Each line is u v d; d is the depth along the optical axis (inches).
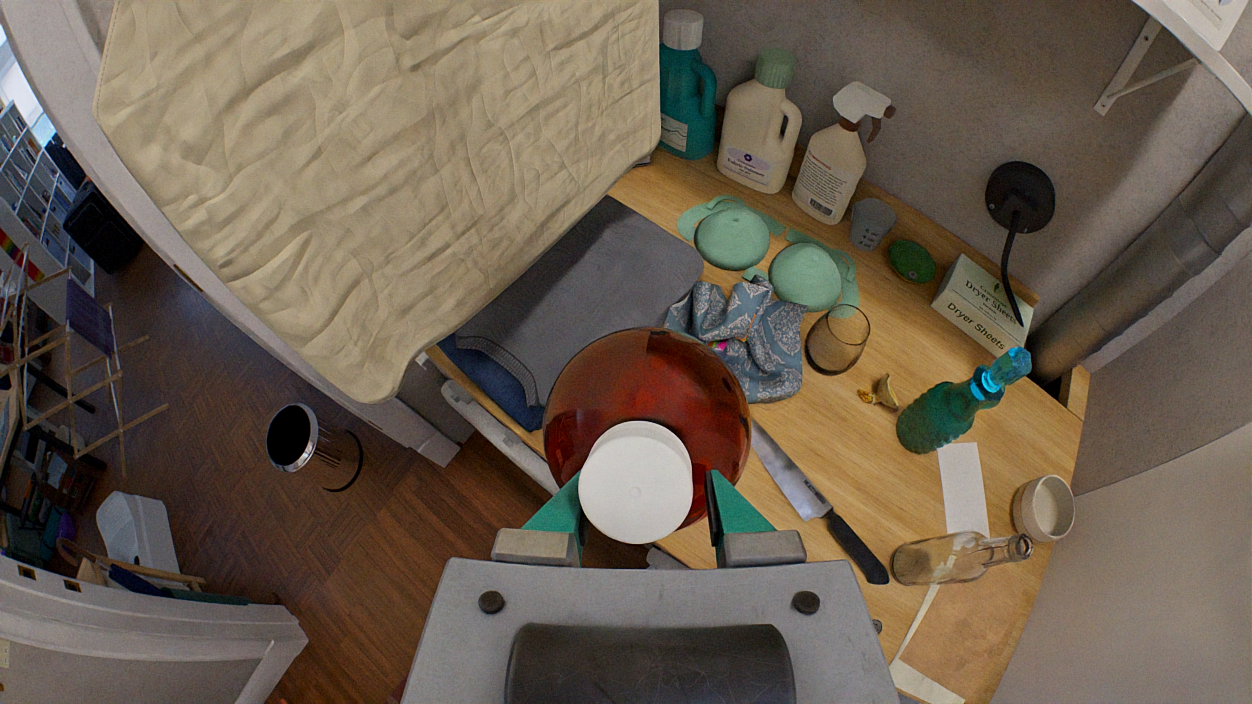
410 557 51.13
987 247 28.26
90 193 48.06
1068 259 24.11
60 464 34.41
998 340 27.18
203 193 6.13
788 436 25.13
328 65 7.07
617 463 4.73
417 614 47.88
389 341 14.35
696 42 27.04
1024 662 18.02
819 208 31.35
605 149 18.64
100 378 54.33
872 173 30.40
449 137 11.47
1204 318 16.42
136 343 57.40
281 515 50.82
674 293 25.09
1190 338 17.39
